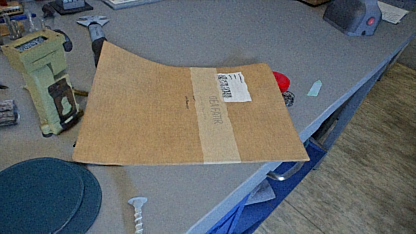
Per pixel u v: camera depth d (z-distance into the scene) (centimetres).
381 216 131.9
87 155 30.1
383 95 216.2
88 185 28.0
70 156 31.1
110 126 34.3
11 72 40.9
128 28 56.5
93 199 27.0
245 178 32.2
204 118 38.4
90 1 64.3
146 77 42.9
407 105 209.9
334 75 53.3
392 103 209.2
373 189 143.8
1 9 51.7
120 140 33.1
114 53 41.4
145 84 41.8
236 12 71.1
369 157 161.5
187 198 29.2
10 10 53.0
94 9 61.2
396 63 263.8
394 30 77.5
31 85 28.2
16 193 26.0
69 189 27.1
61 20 55.3
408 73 251.2
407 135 182.0
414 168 159.6
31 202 25.5
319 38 65.8
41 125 31.7
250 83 45.3
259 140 36.6
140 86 41.1
